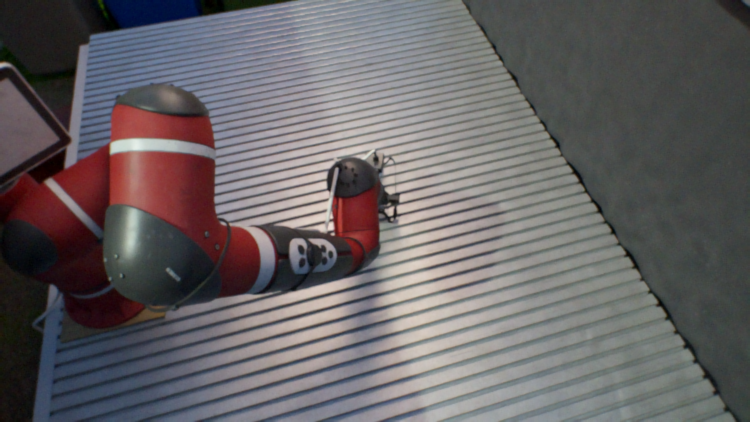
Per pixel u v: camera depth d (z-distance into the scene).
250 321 1.033
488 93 1.429
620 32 0.970
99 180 0.766
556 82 1.245
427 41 1.573
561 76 1.221
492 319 1.030
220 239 0.519
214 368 0.986
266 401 0.942
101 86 1.466
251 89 1.450
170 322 1.044
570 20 1.124
